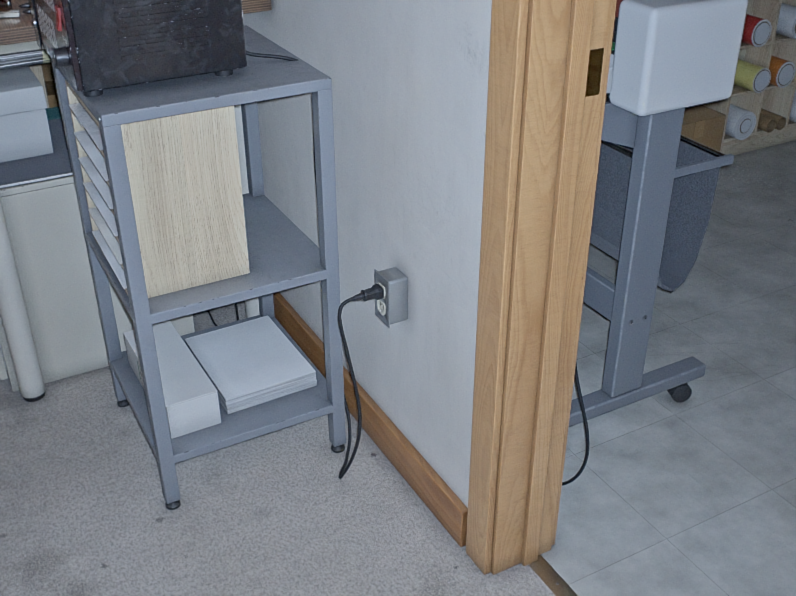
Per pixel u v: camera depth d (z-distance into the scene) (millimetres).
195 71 1662
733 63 1778
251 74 1722
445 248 1662
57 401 2308
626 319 2046
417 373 1901
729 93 1810
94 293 2327
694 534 1913
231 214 1801
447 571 1829
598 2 1318
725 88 1798
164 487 1941
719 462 2107
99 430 2209
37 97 2195
